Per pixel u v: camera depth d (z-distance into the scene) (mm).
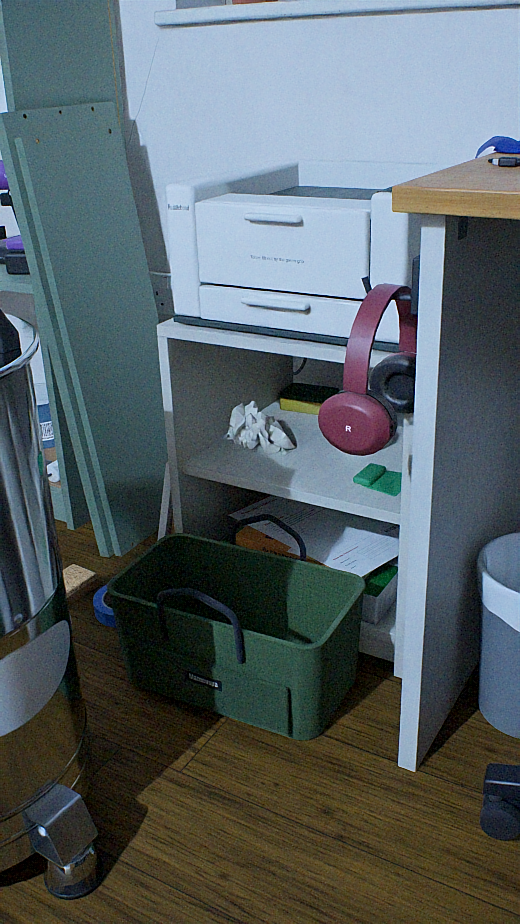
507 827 1006
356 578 1245
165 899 965
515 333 1140
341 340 1140
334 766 1142
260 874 992
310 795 1098
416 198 802
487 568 1178
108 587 1246
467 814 1059
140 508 1687
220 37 1501
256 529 1447
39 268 1453
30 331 878
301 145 1503
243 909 950
